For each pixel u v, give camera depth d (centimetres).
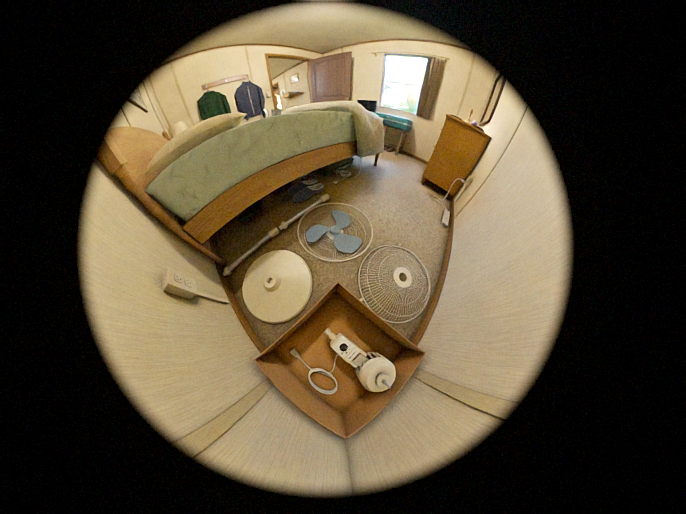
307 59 73.4
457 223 62.6
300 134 49.1
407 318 46.0
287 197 94.4
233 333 32.6
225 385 13.2
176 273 20.9
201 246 44.8
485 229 29.6
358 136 68.0
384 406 17.8
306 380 34.2
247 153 39.3
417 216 80.3
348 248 67.1
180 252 31.0
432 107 77.5
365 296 53.4
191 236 38.6
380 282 56.4
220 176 37.2
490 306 14.6
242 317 45.7
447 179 82.9
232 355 23.7
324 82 119.4
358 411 21.6
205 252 47.8
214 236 77.1
